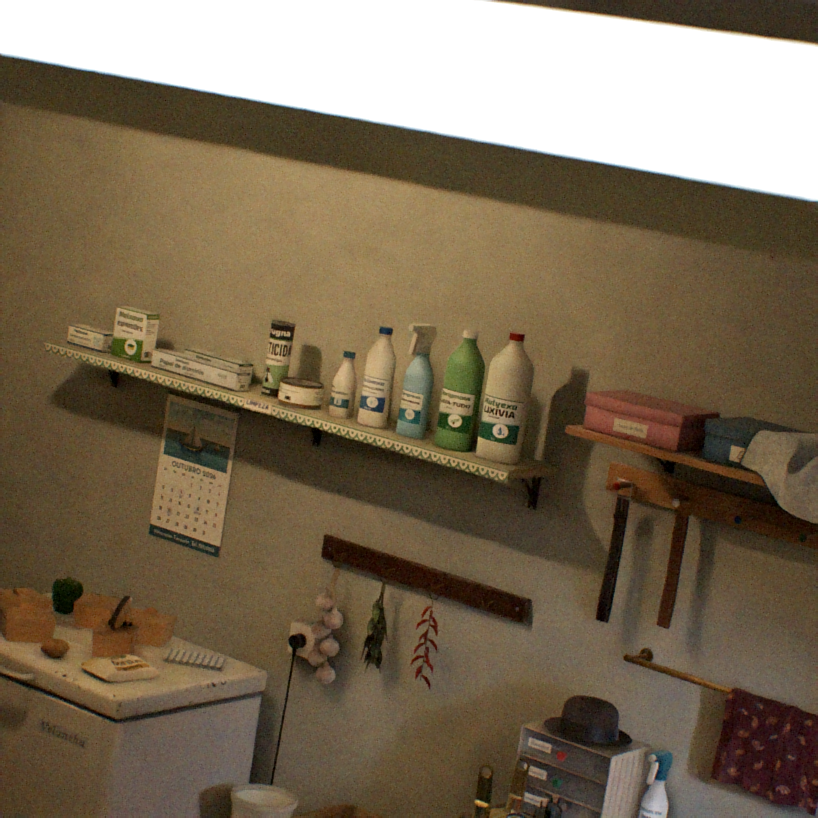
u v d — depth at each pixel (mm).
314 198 5883
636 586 5338
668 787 5302
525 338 5504
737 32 552
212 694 5778
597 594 5403
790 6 528
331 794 5907
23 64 764
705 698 5236
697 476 5232
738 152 420
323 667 5829
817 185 414
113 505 6345
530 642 5521
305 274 5908
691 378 5234
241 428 6055
